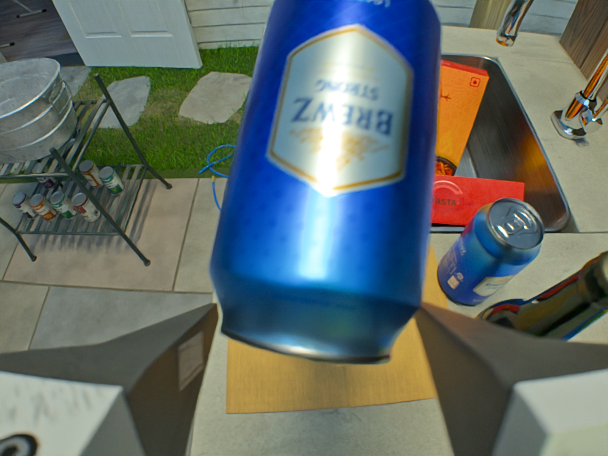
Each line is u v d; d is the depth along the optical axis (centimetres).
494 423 5.9
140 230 154.7
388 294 8.3
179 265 144.7
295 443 31.0
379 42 9.3
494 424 5.9
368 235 8.2
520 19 37.5
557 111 52.6
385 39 9.3
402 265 8.6
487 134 66.5
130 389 5.7
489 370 6.2
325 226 8.1
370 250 8.2
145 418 6.1
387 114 8.9
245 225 8.8
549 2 191.2
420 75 9.7
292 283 7.9
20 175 101.6
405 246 8.7
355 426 31.6
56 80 95.2
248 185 9.1
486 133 66.9
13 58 254.7
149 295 137.5
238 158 10.0
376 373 33.8
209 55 225.7
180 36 200.7
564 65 61.9
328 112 8.7
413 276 8.9
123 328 130.2
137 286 139.9
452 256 34.7
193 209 159.7
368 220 8.3
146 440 6.0
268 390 33.3
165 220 157.1
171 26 195.7
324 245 8.0
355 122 8.7
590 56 57.6
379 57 9.2
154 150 178.7
